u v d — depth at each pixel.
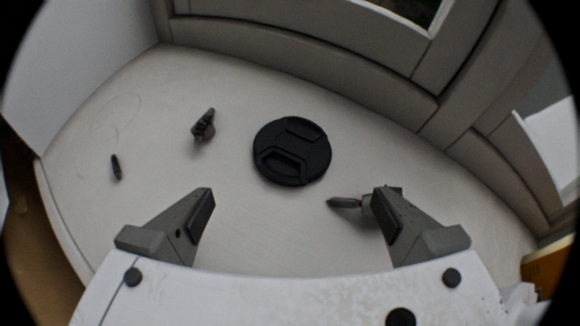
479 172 0.187
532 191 0.136
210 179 0.149
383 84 0.185
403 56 0.158
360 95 0.211
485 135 0.157
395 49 0.157
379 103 0.206
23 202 0.107
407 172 0.177
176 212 0.078
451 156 0.201
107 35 0.160
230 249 0.125
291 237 0.135
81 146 0.144
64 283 0.120
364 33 0.160
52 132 0.136
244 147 0.167
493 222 0.160
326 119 0.197
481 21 0.075
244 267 0.120
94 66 0.169
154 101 0.185
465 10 0.080
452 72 0.137
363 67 0.181
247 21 0.207
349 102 0.217
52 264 0.118
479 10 0.068
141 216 0.125
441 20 0.108
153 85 0.199
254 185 0.151
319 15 0.164
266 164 0.156
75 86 0.151
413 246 0.060
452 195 0.171
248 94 0.202
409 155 0.189
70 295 0.115
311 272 0.124
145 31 0.224
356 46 0.176
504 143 0.143
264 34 0.197
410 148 0.195
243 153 0.164
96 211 0.117
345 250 0.134
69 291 0.119
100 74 0.188
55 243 0.160
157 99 0.187
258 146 0.159
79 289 0.146
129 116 0.171
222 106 0.189
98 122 0.162
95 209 0.117
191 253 0.079
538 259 0.086
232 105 0.191
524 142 0.116
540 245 0.138
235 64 0.231
